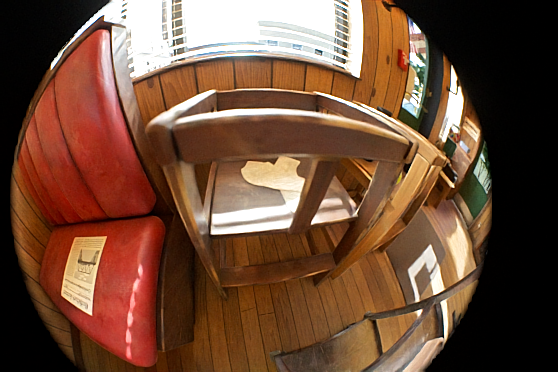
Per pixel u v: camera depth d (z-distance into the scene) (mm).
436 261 441
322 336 422
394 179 168
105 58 82
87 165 205
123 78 171
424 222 750
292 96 356
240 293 610
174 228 500
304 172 401
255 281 388
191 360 345
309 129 111
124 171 261
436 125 448
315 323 476
